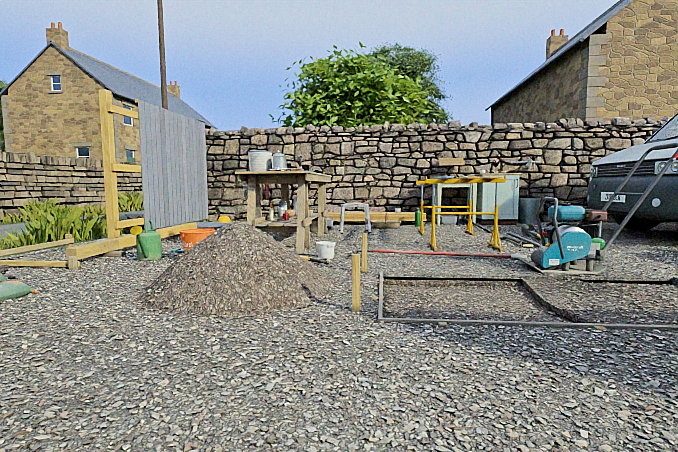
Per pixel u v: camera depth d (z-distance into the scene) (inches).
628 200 180.97
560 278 113.29
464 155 279.27
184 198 264.26
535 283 110.60
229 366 57.86
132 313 82.64
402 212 275.18
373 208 288.29
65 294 98.55
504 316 88.59
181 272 90.98
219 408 47.24
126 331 72.79
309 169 170.32
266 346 65.30
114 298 93.85
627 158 189.17
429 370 56.32
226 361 59.83
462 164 272.22
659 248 160.80
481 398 48.85
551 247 116.97
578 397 49.08
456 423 43.82
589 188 218.96
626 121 265.71
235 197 299.14
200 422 44.13
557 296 101.17
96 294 98.62
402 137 281.32
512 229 232.90
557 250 116.82
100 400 49.37
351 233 217.59
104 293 99.28
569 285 107.88
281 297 87.07
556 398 48.86
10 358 61.48
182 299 85.00
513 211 254.80
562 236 116.70
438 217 260.91
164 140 239.96
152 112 227.37
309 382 53.26
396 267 127.64
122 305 88.19
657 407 46.95
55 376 55.51
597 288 104.68
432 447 39.51
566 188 273.72
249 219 156.48
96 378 54.86
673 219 161.74
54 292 100.55
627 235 203.39
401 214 260.52
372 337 68.25
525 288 114.56
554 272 117.30
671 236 197.58
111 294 98.00
